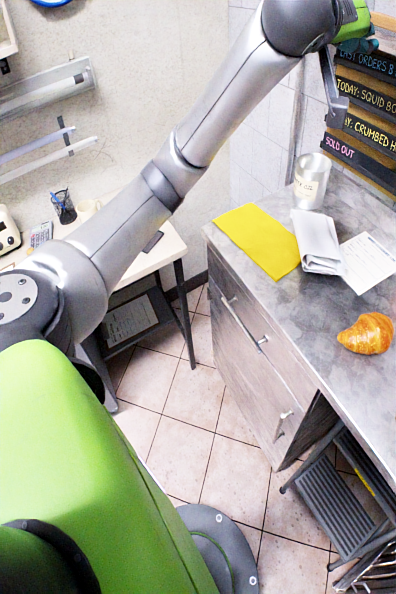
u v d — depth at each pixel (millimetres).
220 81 332
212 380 1589
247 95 324
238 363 1109
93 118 1099
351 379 582
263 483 1268
